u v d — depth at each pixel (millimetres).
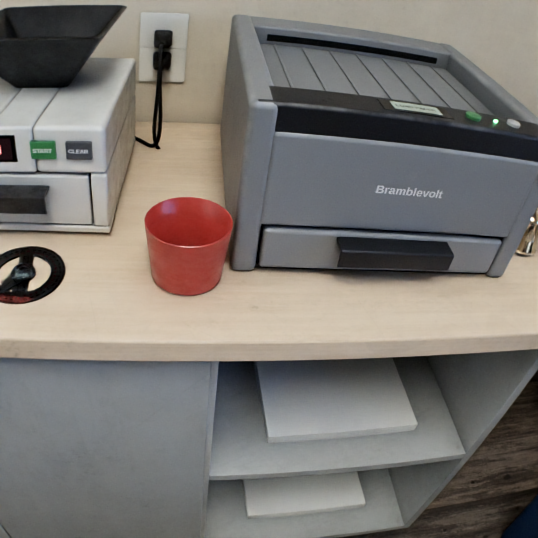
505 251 626
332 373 972
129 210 667
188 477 751
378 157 513
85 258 582
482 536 1211
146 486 759
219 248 526
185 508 831
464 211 574
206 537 1038
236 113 580
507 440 1470
